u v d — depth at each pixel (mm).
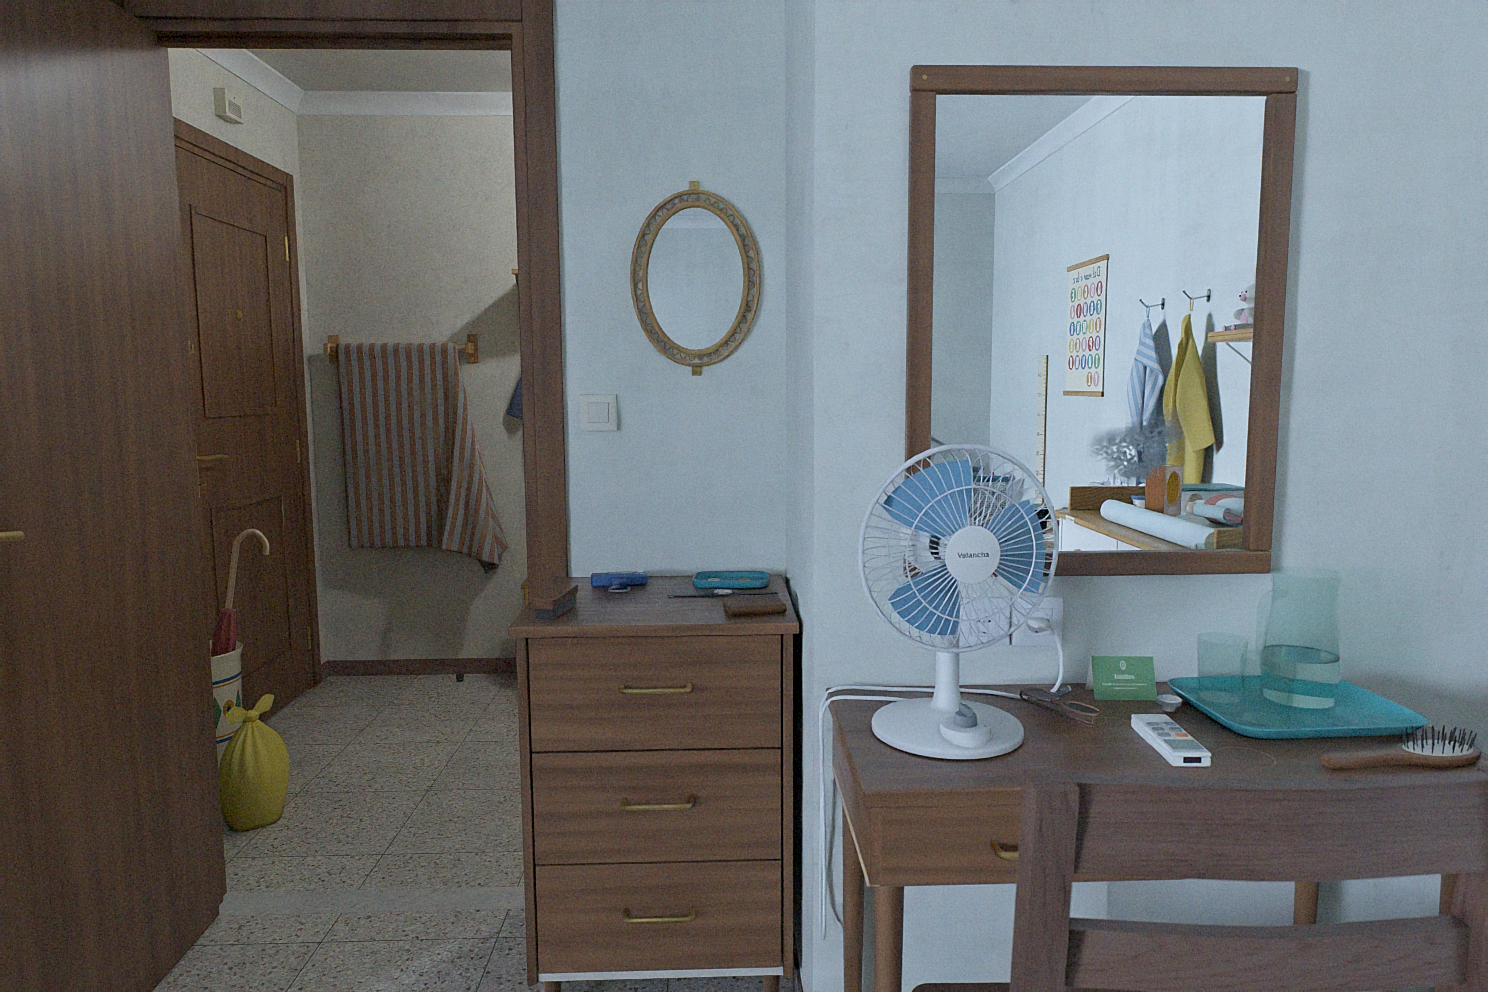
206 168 3141
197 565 2197
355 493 3913
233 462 3298
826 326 1521
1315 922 1608
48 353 1651
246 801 2632
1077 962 769
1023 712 1456
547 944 1808
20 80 1589
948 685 1354
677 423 2148
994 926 1645
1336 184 1525
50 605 1647
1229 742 1330
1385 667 1619
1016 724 1359
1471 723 1635
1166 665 1604
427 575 4055
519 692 1752
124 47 1889
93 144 1785
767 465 2166
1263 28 1494
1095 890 1645
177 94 2981
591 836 1787
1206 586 1592
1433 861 739
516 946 2108
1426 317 1554
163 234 2023
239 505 3323
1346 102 1512
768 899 1814
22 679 1575
